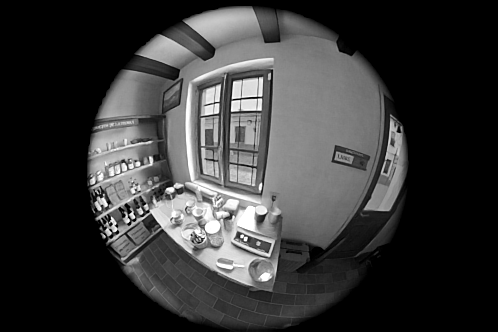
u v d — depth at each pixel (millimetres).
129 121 467
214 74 613
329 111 411
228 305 357
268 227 547
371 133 301
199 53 405
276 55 375
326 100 394
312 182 596
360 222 477
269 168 677
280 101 506
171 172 1234
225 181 977
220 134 815
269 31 223
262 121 673
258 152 778
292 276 672
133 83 377
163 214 600
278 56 374
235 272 330
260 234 500
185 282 490
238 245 481
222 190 962
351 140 401
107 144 286
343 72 247
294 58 347
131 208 658
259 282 279
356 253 539
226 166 913
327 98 386
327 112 420
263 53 393
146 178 989
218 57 488
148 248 660
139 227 658
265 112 642
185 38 196
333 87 336
